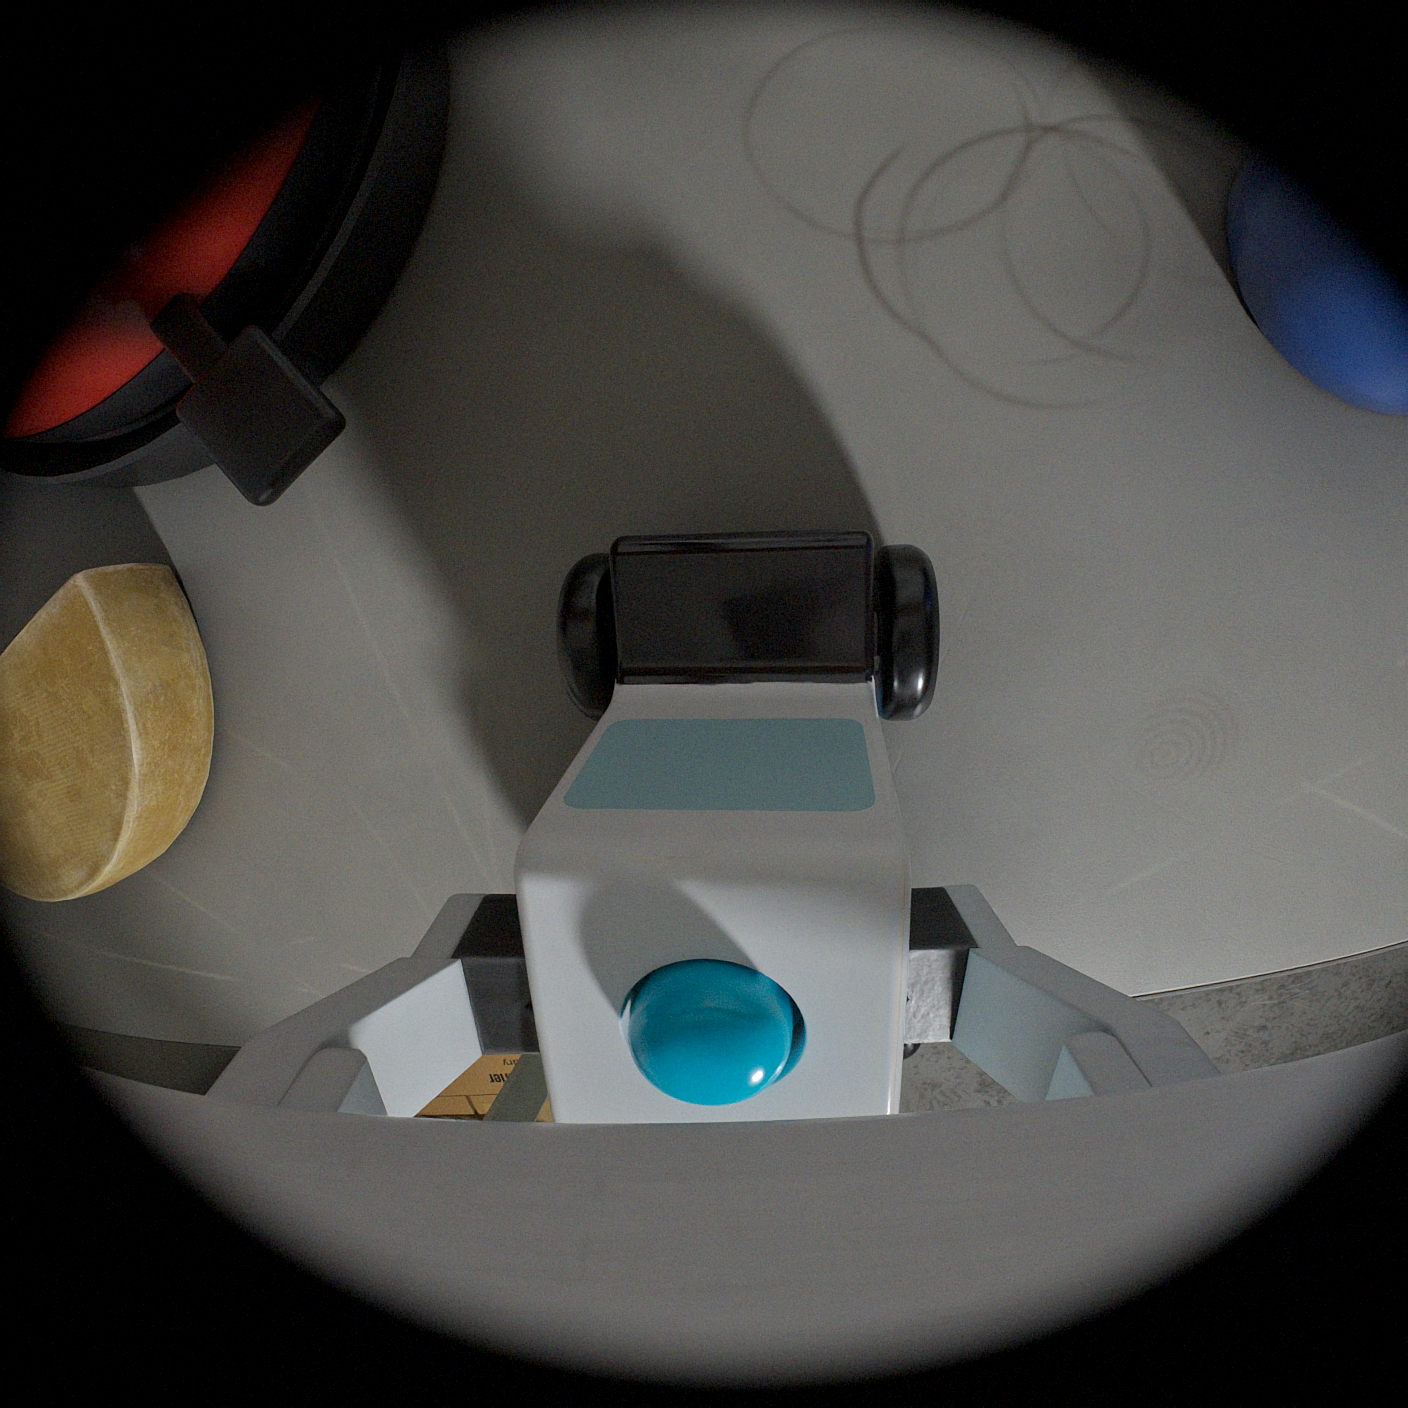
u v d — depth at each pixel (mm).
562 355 145
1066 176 127
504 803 168
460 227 141
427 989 75
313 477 156
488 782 167
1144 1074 60
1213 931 157
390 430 152
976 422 140
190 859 182
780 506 147
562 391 146
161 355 120
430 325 146
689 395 144
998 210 130
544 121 134
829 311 138
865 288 136
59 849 154
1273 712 146
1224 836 153
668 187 135
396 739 167
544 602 156
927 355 138
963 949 82
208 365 112
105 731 143
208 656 168
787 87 128
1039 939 162
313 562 160
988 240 132
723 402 144
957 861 160
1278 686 144
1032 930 162
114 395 123
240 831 178
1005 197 130
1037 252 131
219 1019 194
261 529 159
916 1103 1207
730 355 142
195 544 162
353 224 122
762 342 141
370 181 119
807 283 137
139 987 196
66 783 148
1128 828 154
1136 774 152
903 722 154
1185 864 155
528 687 161
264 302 129
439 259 143
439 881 174
